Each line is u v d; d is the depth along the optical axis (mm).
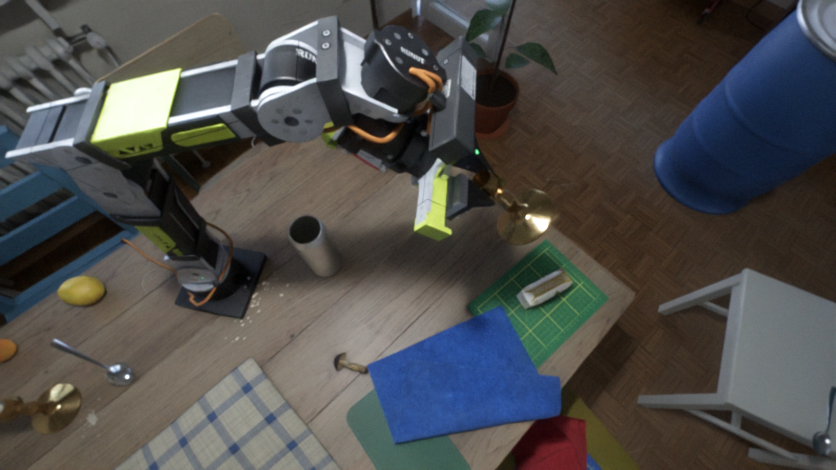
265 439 629
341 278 767
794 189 1734
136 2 1243
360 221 821
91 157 336
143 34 1317
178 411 664
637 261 1585
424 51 314
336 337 718
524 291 708
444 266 778
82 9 1160
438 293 754
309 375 689
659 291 1531
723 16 2231
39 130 341
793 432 920
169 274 770
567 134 1864
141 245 796
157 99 322
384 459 630
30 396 674
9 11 1054
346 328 725
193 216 549
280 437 633
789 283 1546
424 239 803
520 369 690
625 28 2186
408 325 727
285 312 738
